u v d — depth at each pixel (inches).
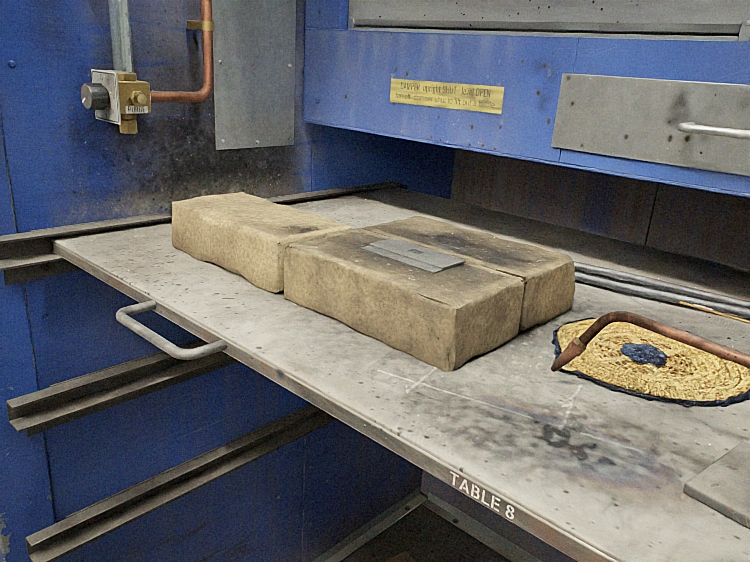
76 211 34.41
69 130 33.02
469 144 34.95
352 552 62.01
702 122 26.77
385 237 28.39
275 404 49.90
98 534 39.48
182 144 37.88
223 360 42.85
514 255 26.94
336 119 41.56
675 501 16.08
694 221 45.36
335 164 47.54
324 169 46.86
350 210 43.72
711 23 26.50
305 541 57.73
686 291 30.49
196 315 25.16
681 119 27.28
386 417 18.93
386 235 28.73
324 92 41.80
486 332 22.93
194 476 45.22
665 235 46.92
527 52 31.54
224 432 46.75
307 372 21.27
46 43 31.16
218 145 39.67
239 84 39.59
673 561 14.14
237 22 38.33
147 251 32.39
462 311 21.29
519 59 31.91
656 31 28.13
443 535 65.21
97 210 35.23
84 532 39.57
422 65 36.01
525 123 32.41
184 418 43.67
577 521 15.15
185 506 45.95
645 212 47.55
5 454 35.11
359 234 28.59
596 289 31.21
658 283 31.24
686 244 46.05
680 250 46.42
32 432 35.75
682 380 21.98
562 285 26.72
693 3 26.79
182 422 43.64
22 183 32.08
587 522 15.14
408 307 22.45
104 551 41.88
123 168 35.66
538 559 61.34
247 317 25.29
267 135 42.20
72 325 36.00
